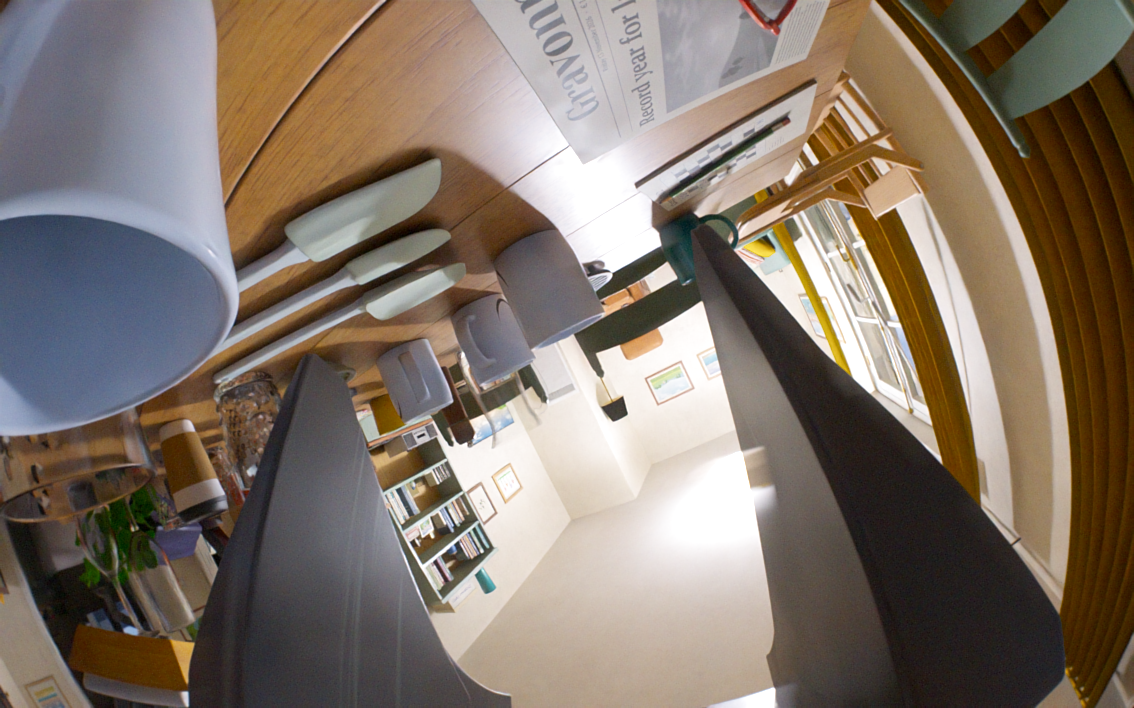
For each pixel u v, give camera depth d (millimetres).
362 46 113
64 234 55
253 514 51
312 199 179
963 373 1239
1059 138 274
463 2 116
